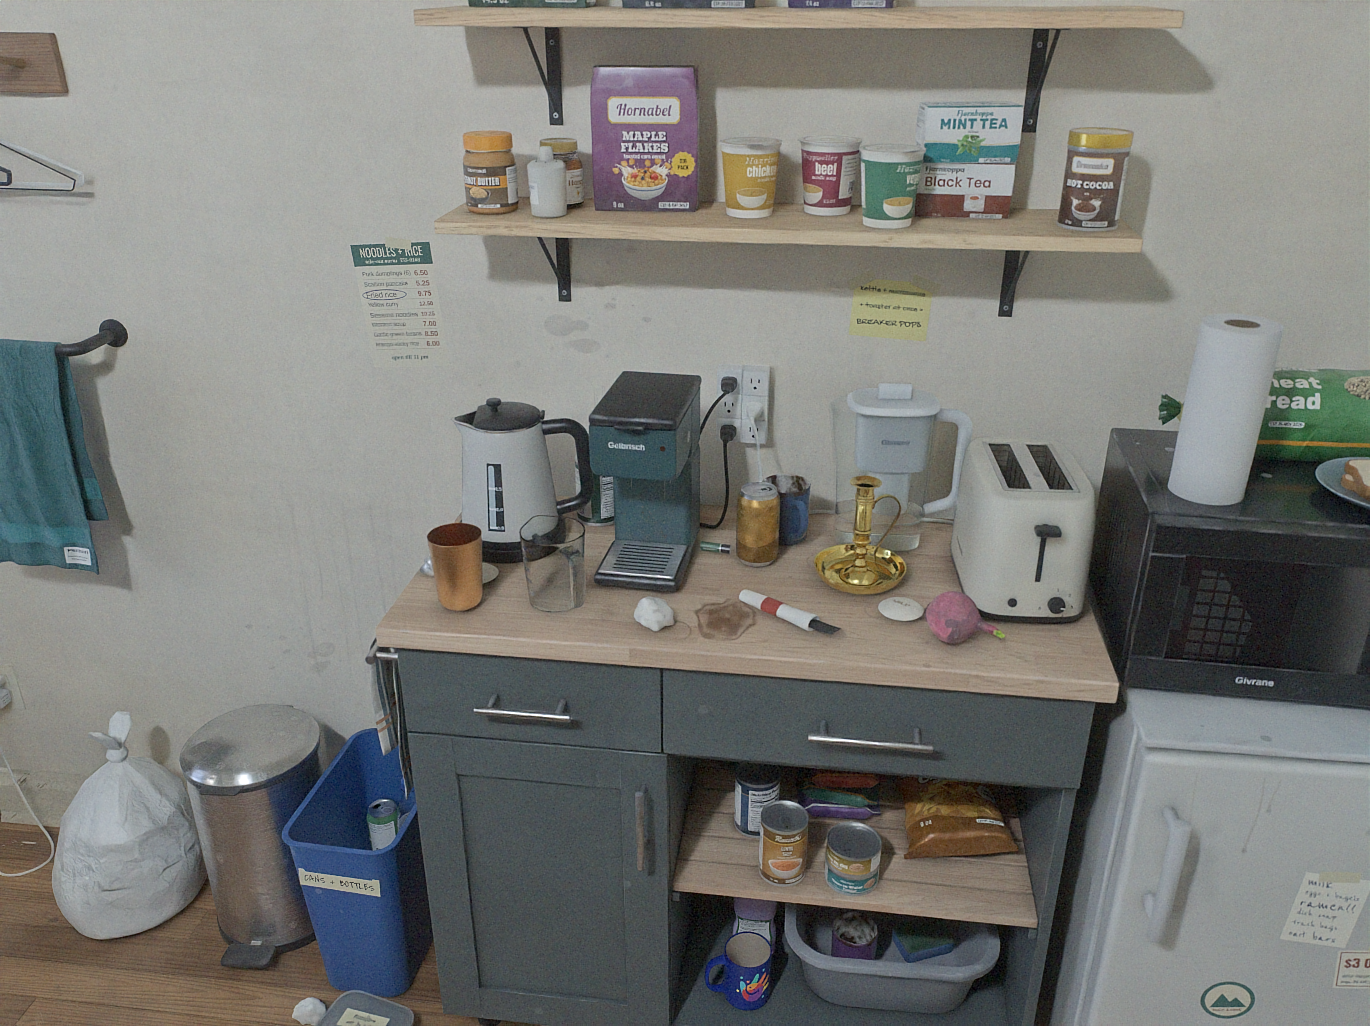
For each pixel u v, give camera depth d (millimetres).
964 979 1854
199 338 2039
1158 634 1513
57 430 2016
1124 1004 1651
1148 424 1866
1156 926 1507
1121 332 1808
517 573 1761
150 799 2251
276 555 2218
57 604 2346
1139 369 1829
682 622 1627
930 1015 1943
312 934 2258
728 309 1880
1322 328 1764
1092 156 1551
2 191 1970
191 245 1964
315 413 2072
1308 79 1621
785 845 1756
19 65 1840
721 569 1771
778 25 1492
